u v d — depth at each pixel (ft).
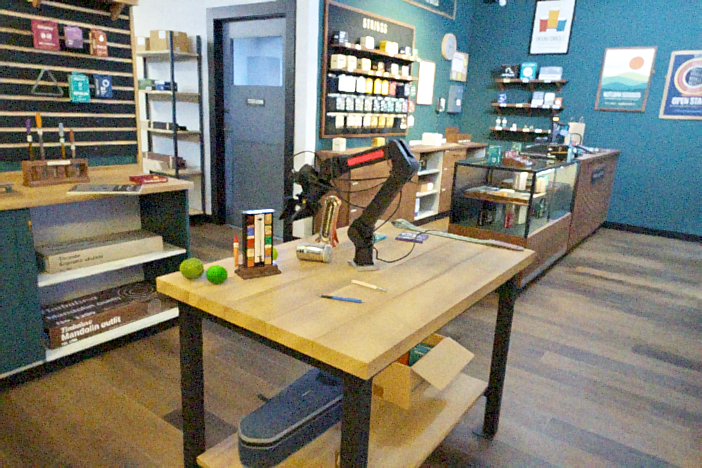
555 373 8.578
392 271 5.260
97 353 8.433
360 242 5.154
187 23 16.703
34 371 7.668
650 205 19.035
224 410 7.106
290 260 5.461
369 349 3.545
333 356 3.533
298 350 3.739
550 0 19.802
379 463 5.211
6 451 6.146
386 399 6.326
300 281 4.831
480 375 8.382
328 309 4.202
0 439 6.349
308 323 3.916
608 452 6.643
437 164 19.289
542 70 19.981
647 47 18.190
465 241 6.621
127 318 8.799
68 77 8.414
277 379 7.956
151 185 8.496
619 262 15.378
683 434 7.119
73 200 7.388
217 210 17.368
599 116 19.533
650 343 9.927
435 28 19.343
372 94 16.656
